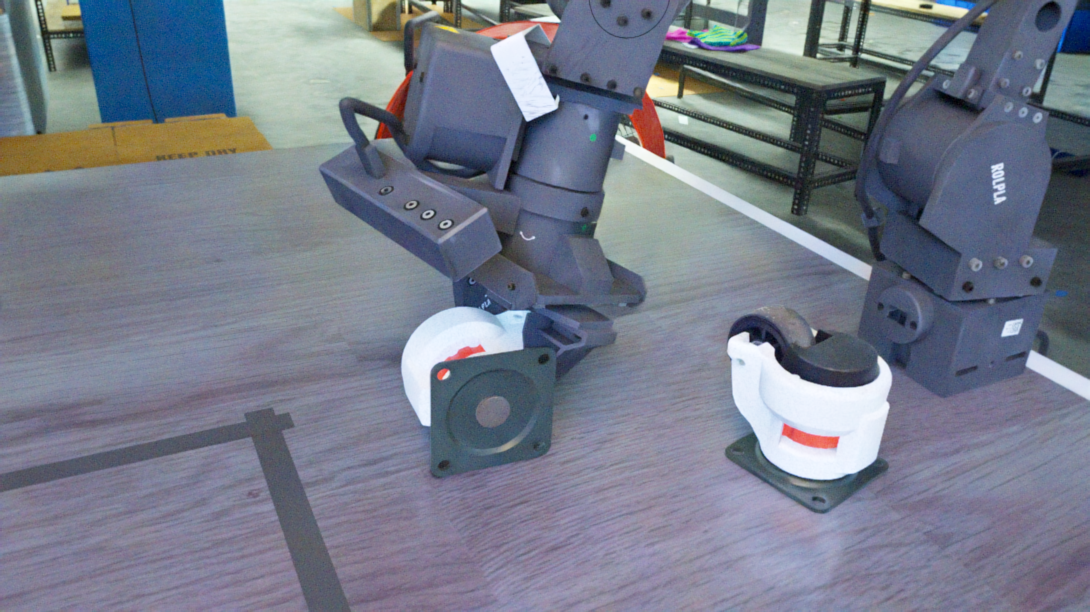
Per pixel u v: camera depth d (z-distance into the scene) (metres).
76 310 0.659
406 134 0.475
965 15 0.509
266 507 0.468
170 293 0.690
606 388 0.587
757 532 0.464
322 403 0.559
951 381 0.585
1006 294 0.571
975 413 0.575
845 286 0.748
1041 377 0.621
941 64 5.778
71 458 0.499
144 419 0.536
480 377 0.479
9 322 0.639
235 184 0.924
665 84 4.886
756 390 0.504
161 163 0.978
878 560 0.448
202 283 0.708
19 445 0.508
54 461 0.496
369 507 0.471
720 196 0.953
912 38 6.698
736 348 0.503
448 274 0.410
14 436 0.515
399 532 0.454
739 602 0.419
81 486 0.477
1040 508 0.489
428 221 0.408
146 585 0.414
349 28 6.171
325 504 0.472
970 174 0.522
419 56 0.475
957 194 0.526
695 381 0.599
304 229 0.819
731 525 0.468
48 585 0.412
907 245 0.601
